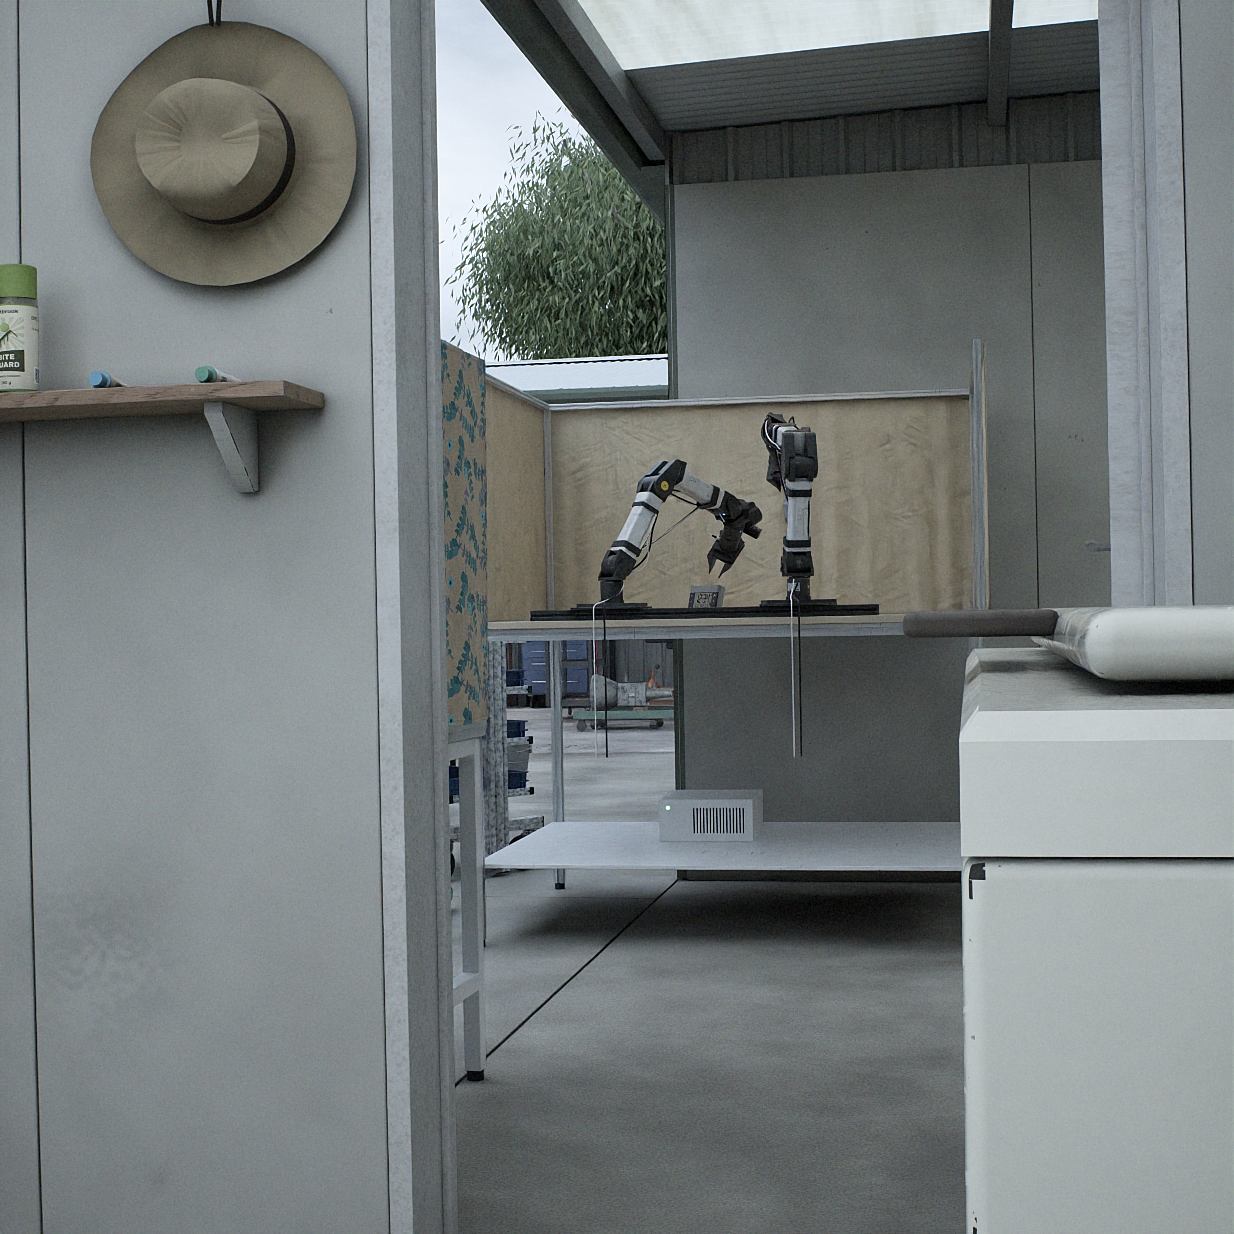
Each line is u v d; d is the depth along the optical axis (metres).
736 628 5.042
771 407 6.161
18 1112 2.367
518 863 5.207
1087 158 6.154
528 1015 4.284
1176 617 0.444
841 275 6.283
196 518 2.315
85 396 2.186
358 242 2.272
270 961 2.300
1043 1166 0.385
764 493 6.167
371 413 2.272
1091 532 6.131
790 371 6.318
